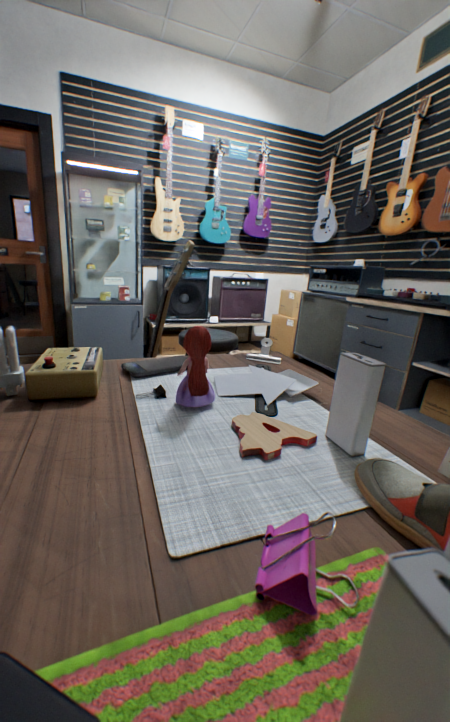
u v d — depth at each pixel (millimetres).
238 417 369
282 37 2402
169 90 2627
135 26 2368
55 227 2609
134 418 377
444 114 2082
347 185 2912
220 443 329
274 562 180
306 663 145
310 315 2930
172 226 2818
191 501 245
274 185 3160
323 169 3212
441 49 2090
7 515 225
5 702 119
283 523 228
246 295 3011
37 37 2253
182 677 138
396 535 225
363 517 241
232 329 3494
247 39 2442
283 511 239
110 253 2792
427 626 74
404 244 2389
